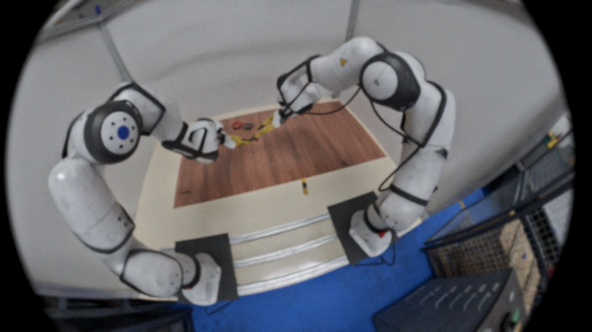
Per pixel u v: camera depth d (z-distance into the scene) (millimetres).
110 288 299
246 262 551
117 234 164
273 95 1204
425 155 242
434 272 975
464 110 383
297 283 1112
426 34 404
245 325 872
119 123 143
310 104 556
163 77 773
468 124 382
